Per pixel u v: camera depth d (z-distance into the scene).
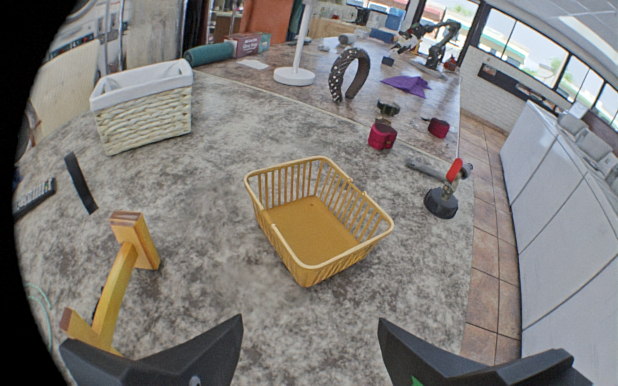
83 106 1.131
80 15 0.755
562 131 1.987
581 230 1.154
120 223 0.216
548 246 1.451
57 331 0.134
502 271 1.702
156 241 0.305
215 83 0.734
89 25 0.942
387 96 0.986
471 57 3.673
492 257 1.787
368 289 0.351
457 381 0.056
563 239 1.309
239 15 2.590
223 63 0.915
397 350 0.091
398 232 0.447
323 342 0.280
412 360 0.080
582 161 1.389
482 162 2.971
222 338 0.080
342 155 0.578
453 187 0.482
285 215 0.407
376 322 0.316
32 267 0.156
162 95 0.401
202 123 0.546
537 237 1.641
